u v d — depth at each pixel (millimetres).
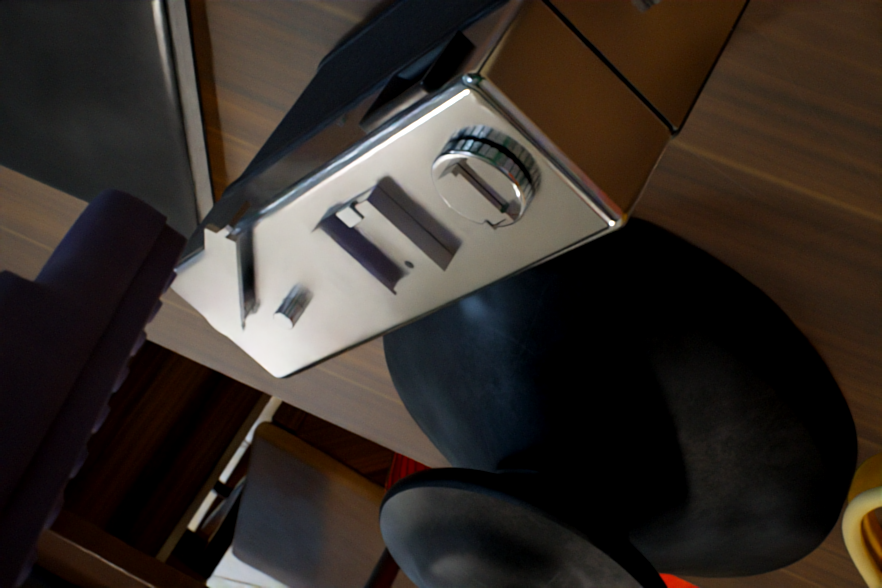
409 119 251
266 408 2952
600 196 245
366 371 471
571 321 363
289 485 2016
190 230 435
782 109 312
